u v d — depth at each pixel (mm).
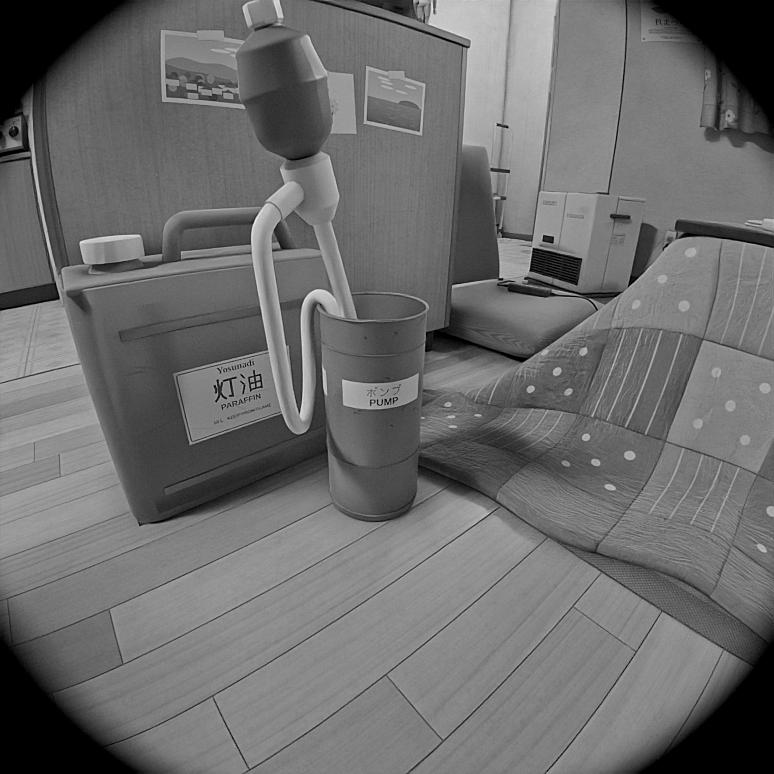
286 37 244
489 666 353
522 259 2659
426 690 334
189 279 433
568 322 1017
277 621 392
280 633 380
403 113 750
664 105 1566
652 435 559
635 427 571
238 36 528
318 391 604
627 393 583
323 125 287
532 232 3696
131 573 432
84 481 571
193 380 474
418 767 276
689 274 533
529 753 282
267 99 262
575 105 1887
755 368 492
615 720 299
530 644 372
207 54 513
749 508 483
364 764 278
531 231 3701
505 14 3145
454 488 584
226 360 493
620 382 594
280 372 360
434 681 341
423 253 912
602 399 614
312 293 455
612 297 1727
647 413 563
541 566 459
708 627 367
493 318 1015
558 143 2020
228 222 513
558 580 440
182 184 563
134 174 518
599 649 363
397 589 431
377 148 745
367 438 464
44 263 1493
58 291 1460
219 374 494
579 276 1668
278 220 307
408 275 907
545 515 506
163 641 362
